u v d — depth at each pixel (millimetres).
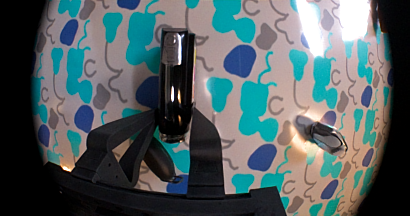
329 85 185
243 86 178
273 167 184
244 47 176
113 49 167
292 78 181
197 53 173
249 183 183
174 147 175
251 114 179
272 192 53
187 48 120
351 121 191
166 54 111
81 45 163
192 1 171
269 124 181
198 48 173
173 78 111
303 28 180
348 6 184
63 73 162
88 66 165
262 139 181
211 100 176
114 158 71
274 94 180
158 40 170
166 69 110
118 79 169
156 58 171
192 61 121
